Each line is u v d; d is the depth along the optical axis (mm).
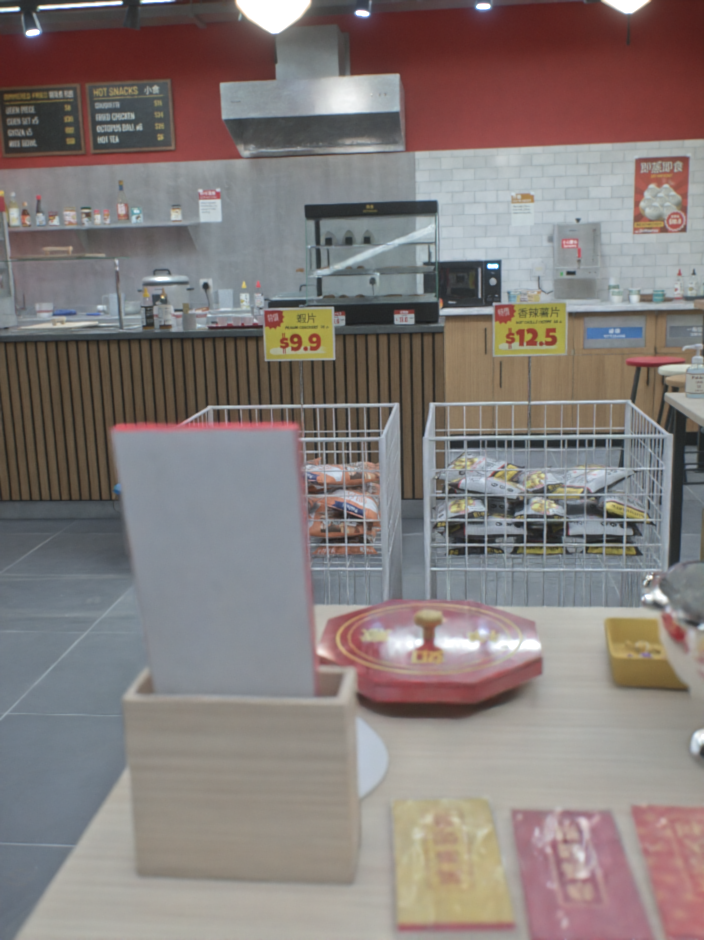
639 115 6403
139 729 784
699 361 2806
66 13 6205
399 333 4496
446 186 6615
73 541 4491
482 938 728
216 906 773
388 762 987
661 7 6254
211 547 724
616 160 6466
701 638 891
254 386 4610
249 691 774
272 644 754
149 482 707
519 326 2938
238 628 751
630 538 2567
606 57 6351
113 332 4634
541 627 1333
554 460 5950
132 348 4633
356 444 4617
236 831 794
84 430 4756
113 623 3437
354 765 813
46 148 6834
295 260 6830
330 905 770
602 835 838
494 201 6603
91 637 3313
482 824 860
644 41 6307
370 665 1098
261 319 4662
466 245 6683
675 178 6449
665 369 4817
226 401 4640
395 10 6183
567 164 6504
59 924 758
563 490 2610
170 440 691
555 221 6588
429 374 4510
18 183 6921
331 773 774
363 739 971
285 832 789
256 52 6573
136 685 802
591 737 1026
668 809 874
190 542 724
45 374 4706
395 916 755
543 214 6587
